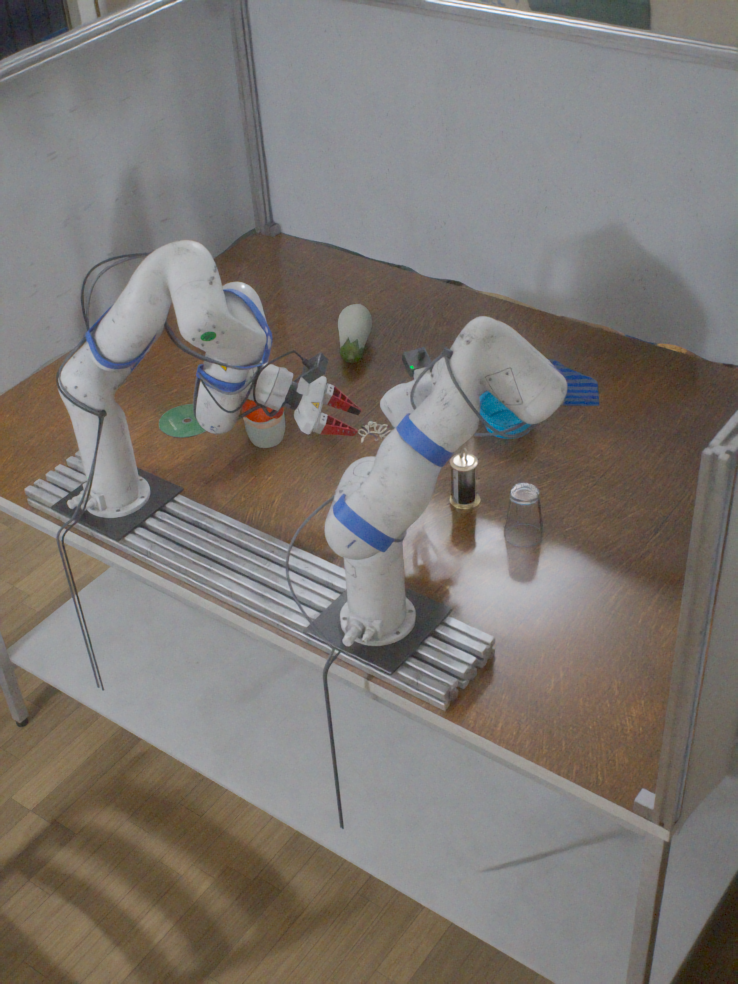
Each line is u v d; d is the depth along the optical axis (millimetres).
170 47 2871
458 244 2999
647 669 2064
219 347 2084
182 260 2059
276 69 3034
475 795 2668
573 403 2641
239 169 3218
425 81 2794
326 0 2829
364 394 2720
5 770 3098
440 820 2625
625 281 2757
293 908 2750
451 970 2614
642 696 2020
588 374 2723
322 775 2735
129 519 2373
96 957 2690
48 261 2795
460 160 2850
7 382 2819
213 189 3148
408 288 3052
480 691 2051
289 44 2972
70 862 2879
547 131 2669
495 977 2596
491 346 1762
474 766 2726
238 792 2714
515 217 2841
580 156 2661
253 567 2256
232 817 2946
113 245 2933
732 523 1457
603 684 2045
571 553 2290
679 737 1699
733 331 2670
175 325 2991
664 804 1807
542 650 2111
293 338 2913
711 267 2608
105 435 2281
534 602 2200
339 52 2888
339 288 3074
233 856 2863
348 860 2575
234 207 3255
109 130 2817
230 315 2050
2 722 3219
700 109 2441
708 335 2701
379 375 2773
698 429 2548
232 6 2957
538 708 2015
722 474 1413
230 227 3262
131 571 2391
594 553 2286
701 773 1798
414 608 2127
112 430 2282
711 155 2473
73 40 2598
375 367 2798
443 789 2685
